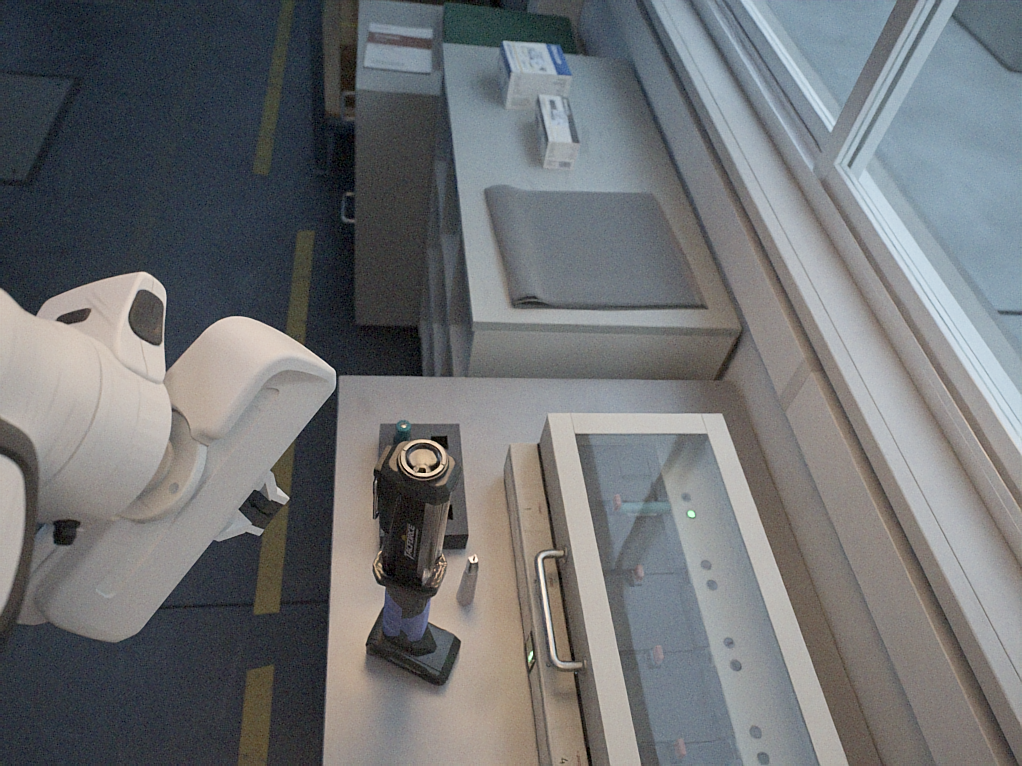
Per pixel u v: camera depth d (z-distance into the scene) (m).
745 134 1.232
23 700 1.463
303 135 2.792
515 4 3.062
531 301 1.124
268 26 3.274
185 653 1.561
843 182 1.064
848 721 0.859
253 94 2.919
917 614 0.767
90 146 2.576
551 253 1.200
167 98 2.821
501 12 1.948
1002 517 0.779
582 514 0.844
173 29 3.145
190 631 1.590
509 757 0.784
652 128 1.504
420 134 1.789
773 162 1.188
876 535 0.830
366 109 1.729
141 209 2.408
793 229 1.077
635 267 1.207
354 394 1.060
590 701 0.739
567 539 0.831
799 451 1.025
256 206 2.497
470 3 3.242
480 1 3.268
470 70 1.549
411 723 0.792
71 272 2.194
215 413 0.418
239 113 2.825
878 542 0.827
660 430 0.938
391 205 1.927
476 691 0.822
